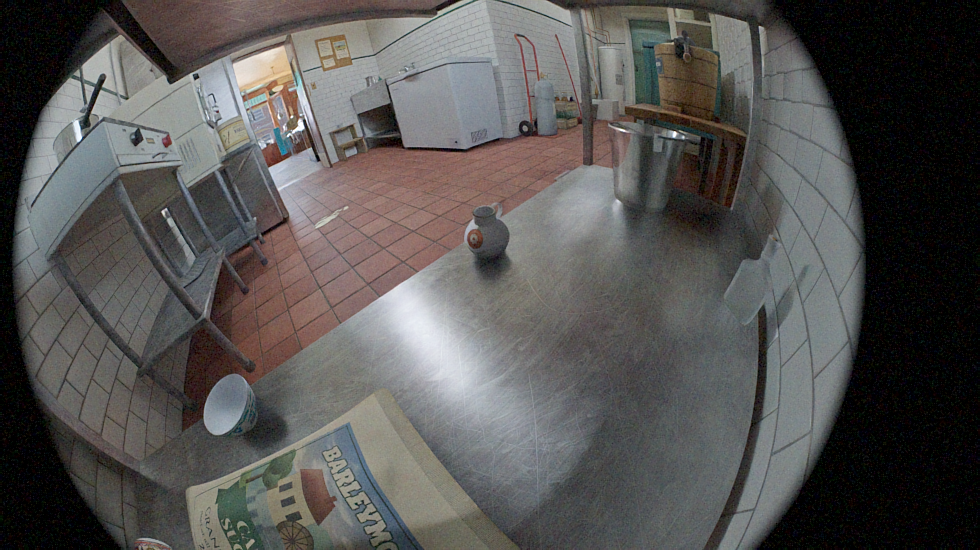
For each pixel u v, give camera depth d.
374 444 0.211
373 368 0.370
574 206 0.630
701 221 0.453
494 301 0.432
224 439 0.268
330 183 2.310
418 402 0.312
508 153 1.846
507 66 1.896
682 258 0.383
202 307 0.516
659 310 0.318
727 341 0.217
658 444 0.173
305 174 3.365
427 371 0.350
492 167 1.613
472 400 0.301
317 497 0.144
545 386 0.290
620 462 0.179
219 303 1.014
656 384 0.233
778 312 0.156
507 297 0.432
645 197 0.519
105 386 0.198
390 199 1.498
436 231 1.067
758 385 0.147
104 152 0.163
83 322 0.190
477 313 0.419
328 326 0.745
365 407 0.261
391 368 0.365
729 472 0.086
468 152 2.068
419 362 0.365
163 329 0.474
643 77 2.857
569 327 0.352
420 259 0.929
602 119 2.921
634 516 0.120
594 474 0.181
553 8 1.886
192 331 0.457
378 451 0.203
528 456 0.224
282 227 1.637
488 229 0.482
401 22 2.217
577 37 0.561
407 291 0.499
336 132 3.229
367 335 0.427
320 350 0.416
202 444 0.252
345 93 3.030
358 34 2.651
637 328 0.310
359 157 3.148
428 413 0.297
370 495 0.156
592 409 0.245
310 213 1.696
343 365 0.383
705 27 0.498
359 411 0.255
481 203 1.196
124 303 0.424
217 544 0.074
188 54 0.124
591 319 0.351
